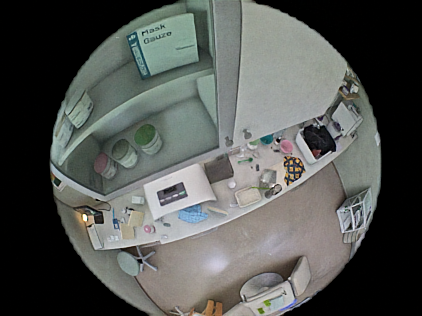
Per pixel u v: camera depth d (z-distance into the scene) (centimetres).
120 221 113.1
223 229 179.4
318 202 183.0
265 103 39.2
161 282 146.5
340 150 116.6
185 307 125.4
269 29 16.1
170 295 136.3
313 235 164.3
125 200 122.4
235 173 112.7
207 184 94.7
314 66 27.9
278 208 185.6
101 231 108.2
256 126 49.5
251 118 43.8
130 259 116.1
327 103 53.6
